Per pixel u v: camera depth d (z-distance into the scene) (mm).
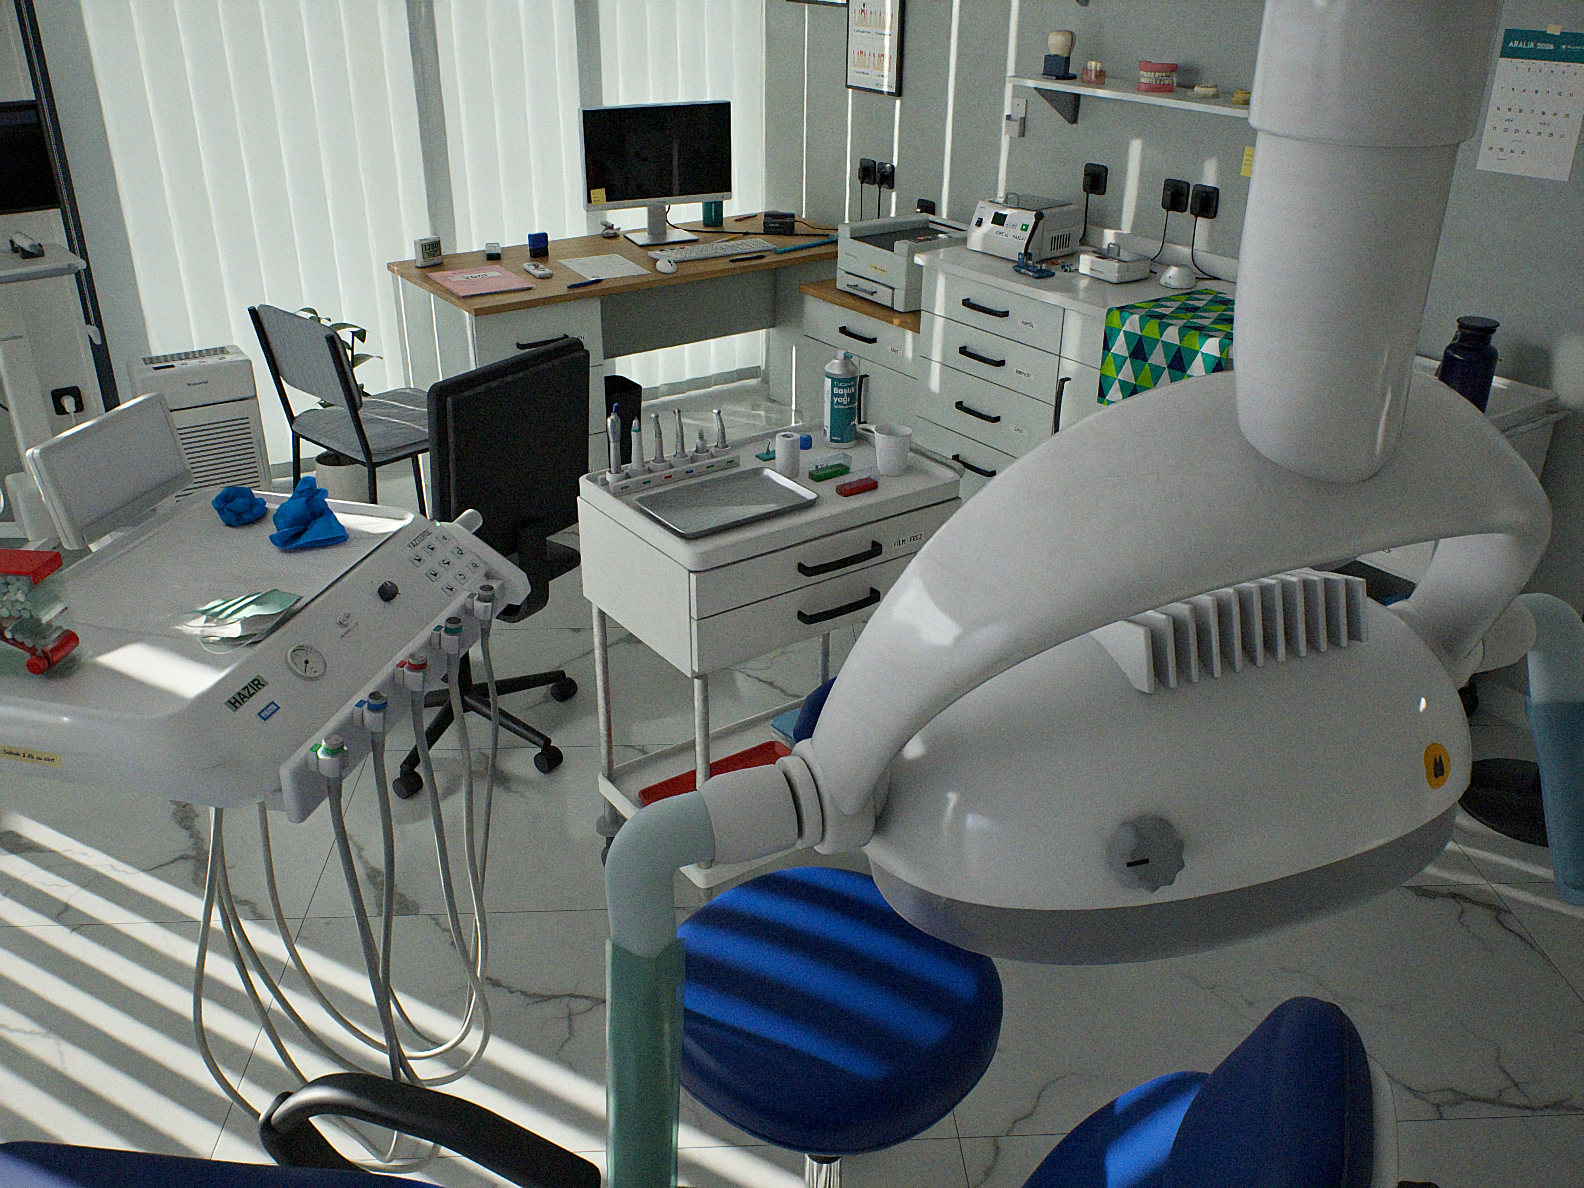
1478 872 2912
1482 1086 2386
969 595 437
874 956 1722
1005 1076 2399
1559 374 3141
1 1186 1617
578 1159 1591
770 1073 1570
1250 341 393
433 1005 2542
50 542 4046
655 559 2337
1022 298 3783
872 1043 1602
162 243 4271
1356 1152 763
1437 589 577
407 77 4518
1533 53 3008
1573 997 2581
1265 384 398
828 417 2675
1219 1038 2482
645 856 490
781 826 501
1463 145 3185
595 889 2842
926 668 446
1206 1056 2443
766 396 5653
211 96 4204
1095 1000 2566
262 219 4424
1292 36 349
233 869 2892
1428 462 437
